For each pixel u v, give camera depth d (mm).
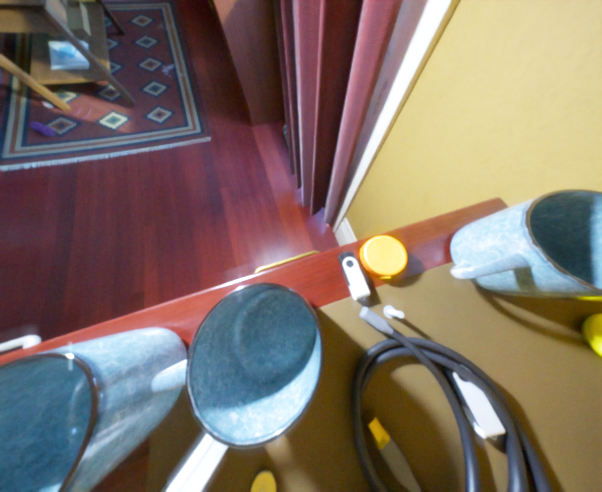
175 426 138
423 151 325
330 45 325
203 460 100
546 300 170
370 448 134
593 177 180
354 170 572
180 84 1454
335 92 410
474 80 236
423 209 363
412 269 181
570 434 140
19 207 1074
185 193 1124
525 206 133
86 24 1376
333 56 343
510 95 211
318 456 132
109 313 885
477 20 224
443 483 130
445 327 161
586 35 169
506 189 234
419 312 165
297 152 766
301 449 133
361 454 123
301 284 175
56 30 1058
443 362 139
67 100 1355
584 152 180
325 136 502
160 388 101
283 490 127
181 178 1162
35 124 1182
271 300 161
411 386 146
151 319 164
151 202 1098
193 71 1509
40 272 953
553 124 191
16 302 906
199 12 1783
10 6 989
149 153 1227
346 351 153
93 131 1270
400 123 357
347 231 821
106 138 1253
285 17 410
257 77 1084
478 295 171
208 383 104
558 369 153
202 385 100
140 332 136
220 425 91
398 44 308
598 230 145
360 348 154
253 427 94
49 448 125
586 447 139
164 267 961
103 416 92
